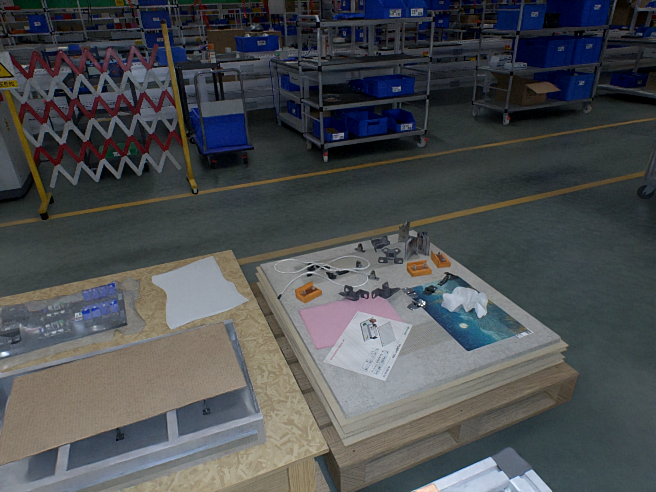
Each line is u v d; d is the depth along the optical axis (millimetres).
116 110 3229
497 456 481
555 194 3301
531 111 5779
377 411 1298
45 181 3928
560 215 2981
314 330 1594
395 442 1325
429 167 3936
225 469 1075
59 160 3225
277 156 4373
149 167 4190
